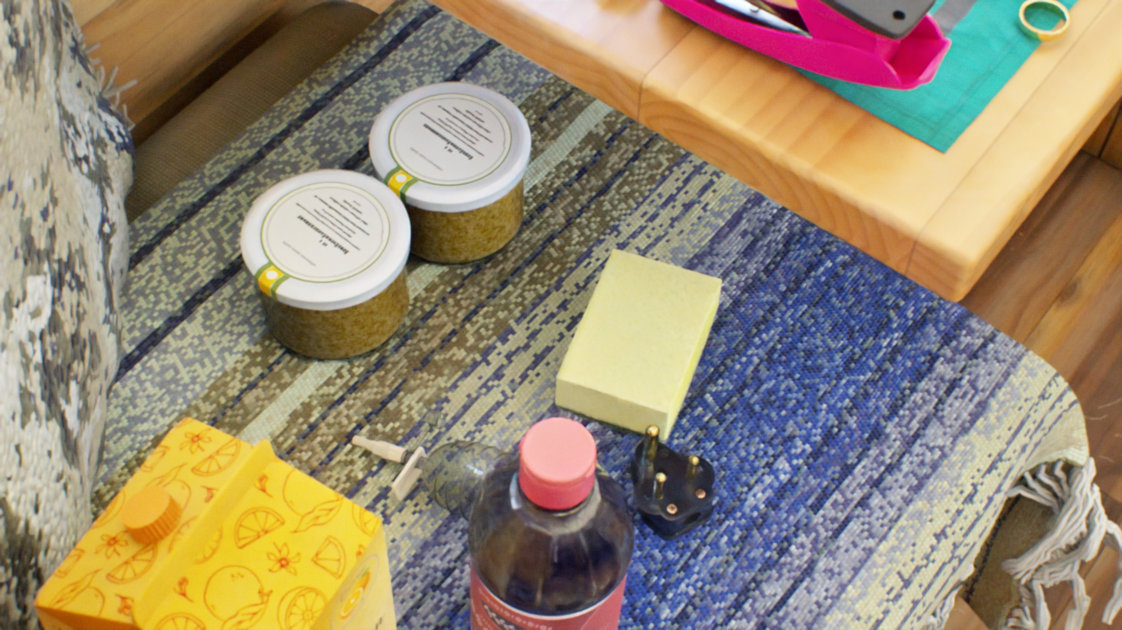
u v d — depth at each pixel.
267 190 0.872
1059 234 1.600
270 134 0.988
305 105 1.002
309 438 0.860
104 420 0.793
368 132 0.985
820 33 0.668
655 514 0.819
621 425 0.864
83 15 0.958
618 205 0.961
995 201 0.663
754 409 0.881
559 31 0.713
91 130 0.861
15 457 0.660
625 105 0.716
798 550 0.842
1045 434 0.906
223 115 1.017
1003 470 0.884
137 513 0.592
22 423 0.672
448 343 0.897
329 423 0.866
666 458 0.838
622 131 0.992
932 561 0.850
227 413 0.868
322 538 0.601
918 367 0.909
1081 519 0.935
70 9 0.854
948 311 0.927
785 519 0.849
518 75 1.017
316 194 0.869
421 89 0.915
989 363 0.911
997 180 0.670
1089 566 1.399
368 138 0.982
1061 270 1.575
